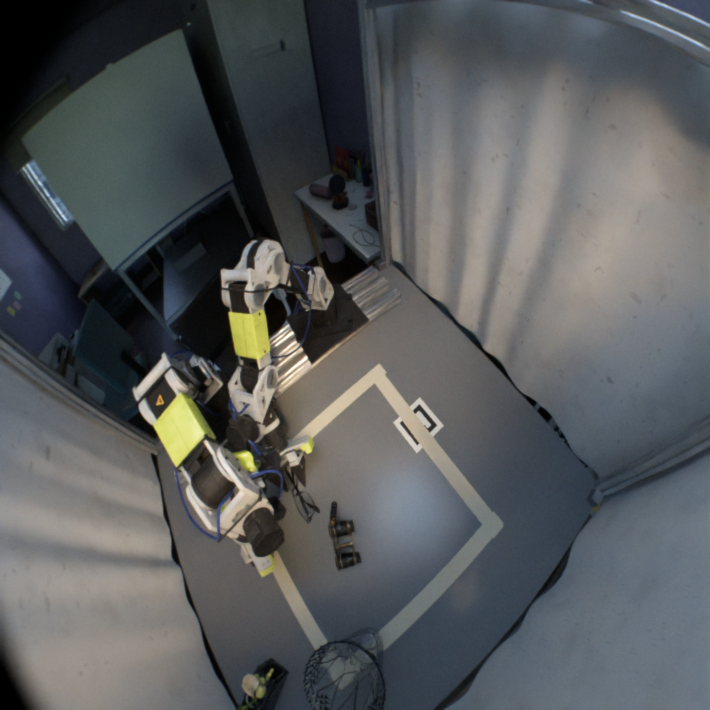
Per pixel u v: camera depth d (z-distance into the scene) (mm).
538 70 255
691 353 285
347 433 651
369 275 857
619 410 455
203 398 559
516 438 652
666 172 213
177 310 1760
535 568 520
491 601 493
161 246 2296
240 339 432
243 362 463
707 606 151
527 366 635
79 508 264
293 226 1947
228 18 693
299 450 563
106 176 811
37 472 195
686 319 276
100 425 415
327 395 694
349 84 1137
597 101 227
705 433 281
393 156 618
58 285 1341
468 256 612
